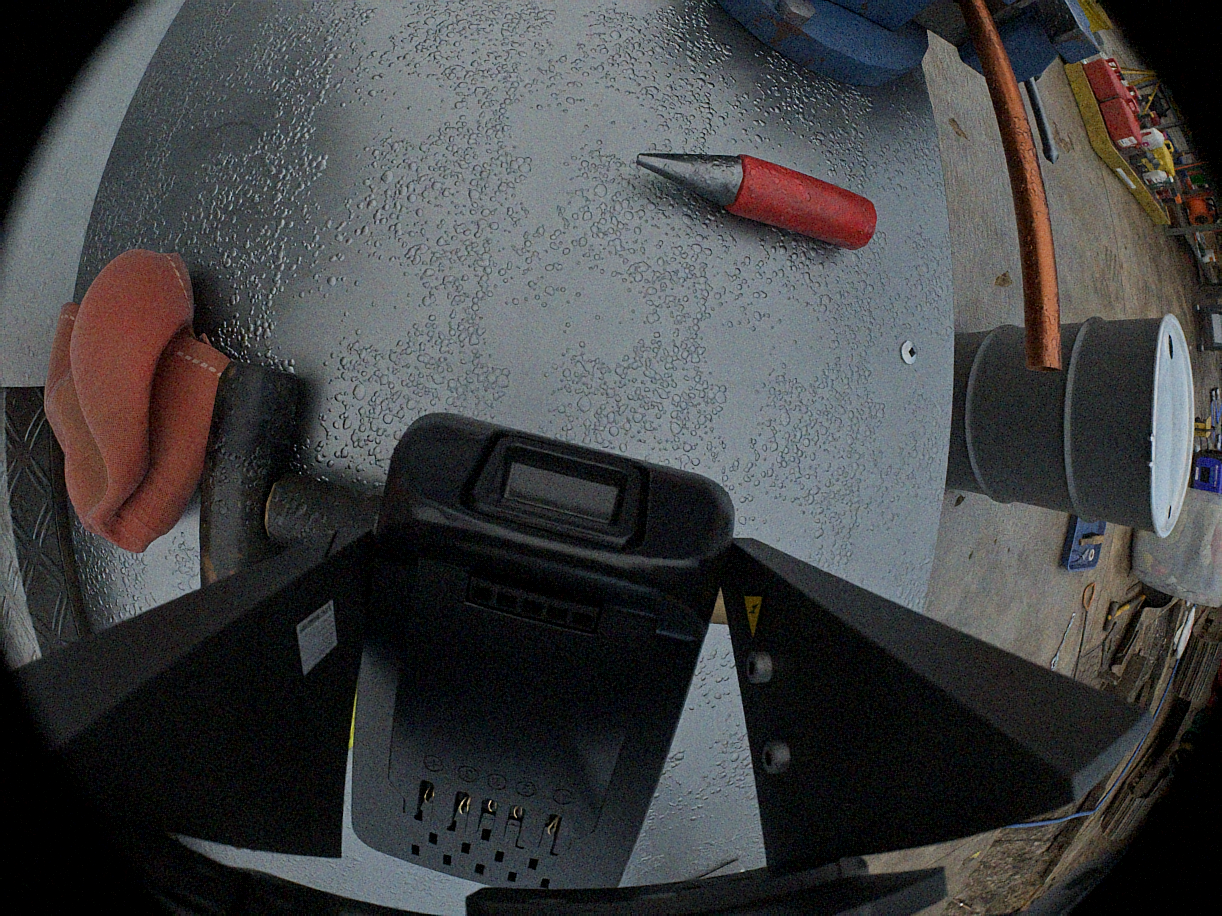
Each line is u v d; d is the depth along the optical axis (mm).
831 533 284
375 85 209
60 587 164
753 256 261
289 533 187
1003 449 935
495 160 228
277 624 60
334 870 233
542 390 243
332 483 224
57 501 172
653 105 242
